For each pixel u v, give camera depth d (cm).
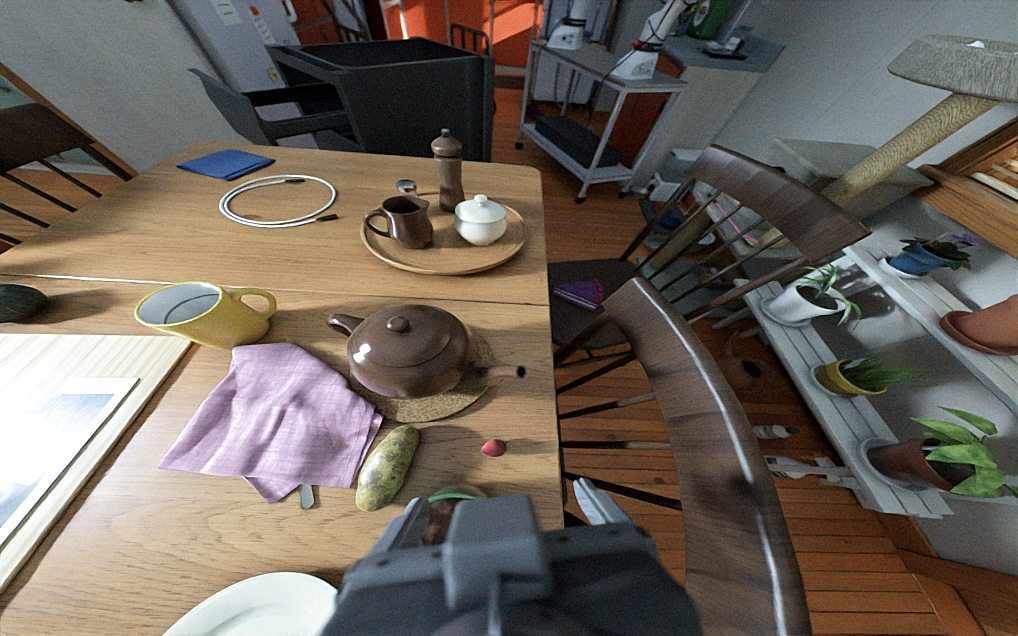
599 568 9.7
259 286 46.7
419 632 8.0
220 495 29.5
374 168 72.7
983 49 53.1
